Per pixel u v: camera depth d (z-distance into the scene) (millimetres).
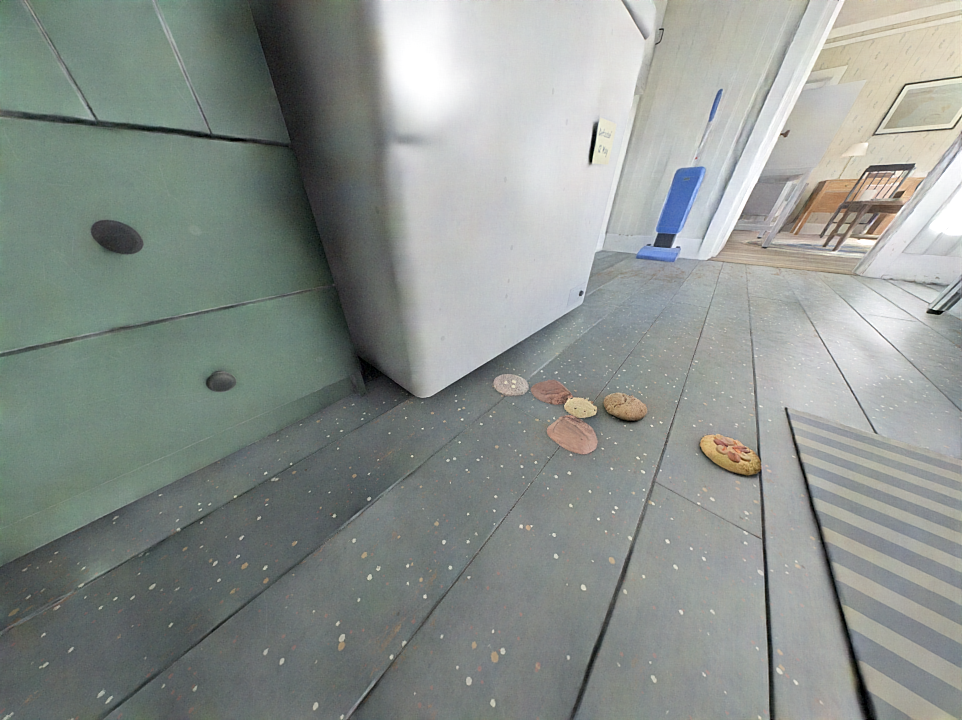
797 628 277
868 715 226
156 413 358
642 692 243
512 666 258
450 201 410
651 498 407
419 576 324
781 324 997
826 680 245
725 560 334
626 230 2484
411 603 301
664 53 1860
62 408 296
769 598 300
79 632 278
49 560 337
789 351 811
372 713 234
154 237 299
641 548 347
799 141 2337
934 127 3238
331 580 321
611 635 276
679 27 1764
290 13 317
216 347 379
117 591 310
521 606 298
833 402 599
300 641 275
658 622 285
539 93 462
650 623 284
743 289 1415
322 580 321
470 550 348
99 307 289
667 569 327
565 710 234
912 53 3142
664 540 356
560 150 572
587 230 844
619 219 2484
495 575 324
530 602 301
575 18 457
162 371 347
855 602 288
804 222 3933
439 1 294
